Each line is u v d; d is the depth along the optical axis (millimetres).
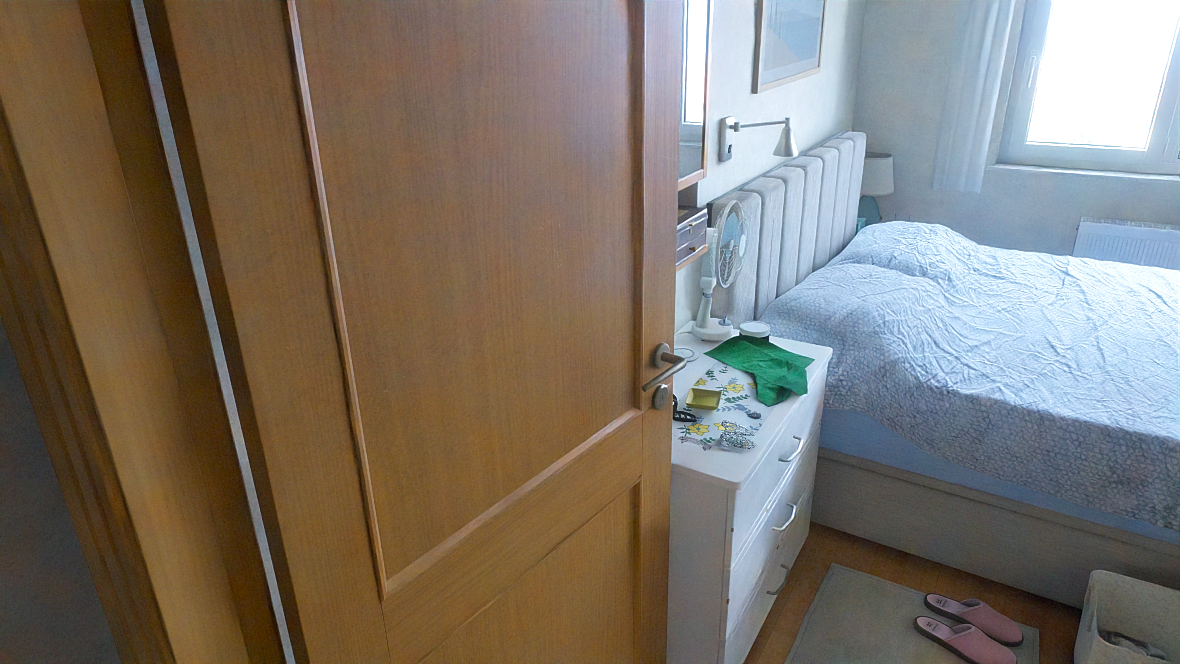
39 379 703
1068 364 2378
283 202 780
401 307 945
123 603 802
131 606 794
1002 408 2173
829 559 2542
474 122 972
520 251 1097
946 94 3662
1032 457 2151
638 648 1694
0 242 650
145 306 719
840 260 3191
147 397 738
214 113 705
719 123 2450
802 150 3328
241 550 883
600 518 1450
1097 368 2365
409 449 1011
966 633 2139
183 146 713
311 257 820
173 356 767
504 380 1134
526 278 1121
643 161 1275
